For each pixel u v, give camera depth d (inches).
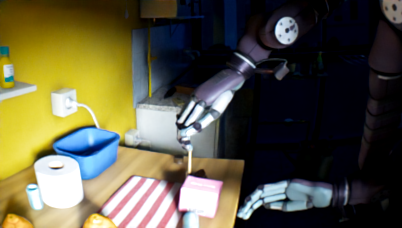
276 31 17.35
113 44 50.65
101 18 47.15
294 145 89.93
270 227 47.25
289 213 50.96
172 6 59.22
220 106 18.81
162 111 56.01
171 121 55.19
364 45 83.58
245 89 69.74
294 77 85.02
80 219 18.91
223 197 22.37
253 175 75.01
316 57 90.16
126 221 19.08
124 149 34.96
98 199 22.58
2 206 18.46
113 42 50.69
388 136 12.36
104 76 47.02
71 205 20.86
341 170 63.84
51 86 34.10
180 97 62.06
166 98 61.63
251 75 21.03
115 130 49.17
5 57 24.72
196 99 19.83
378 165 12.08
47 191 20.47
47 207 20.02
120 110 51.63
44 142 31.25
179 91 65.63
